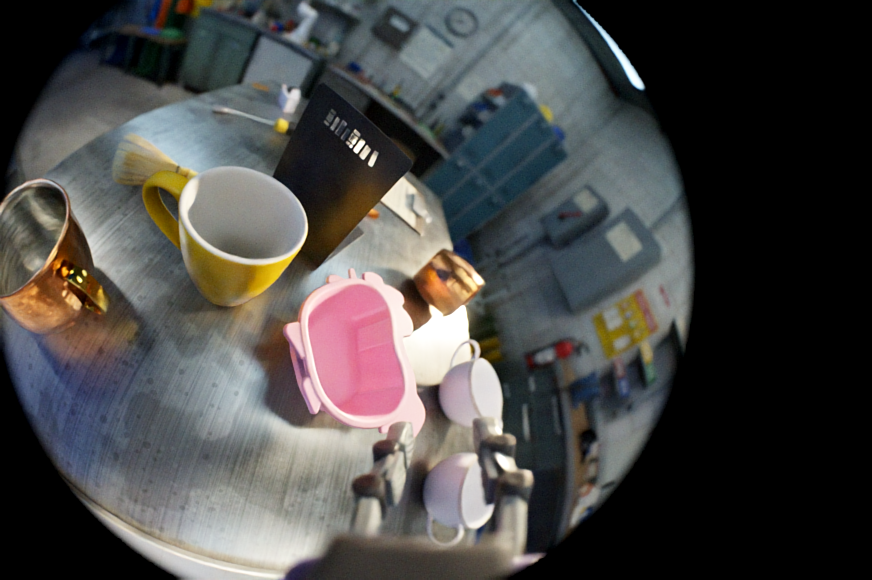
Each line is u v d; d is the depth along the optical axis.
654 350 0.584
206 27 1.176
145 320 0.153
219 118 0.340
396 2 1.272
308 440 0.177
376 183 0.197
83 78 0.938
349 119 0.181
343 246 0.337
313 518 0.135
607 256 1.097
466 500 0.184
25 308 0.053
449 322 0.397
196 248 0.113
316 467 0.166
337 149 0.200
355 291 0.235
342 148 0.197
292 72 1.496
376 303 0.240
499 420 0.227
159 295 0.170
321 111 0.190
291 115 0.492
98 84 1.050
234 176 0.157
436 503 0.157
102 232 0.157
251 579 0.066
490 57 1.438
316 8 1.409
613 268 1.025
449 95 1.834
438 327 0.370
